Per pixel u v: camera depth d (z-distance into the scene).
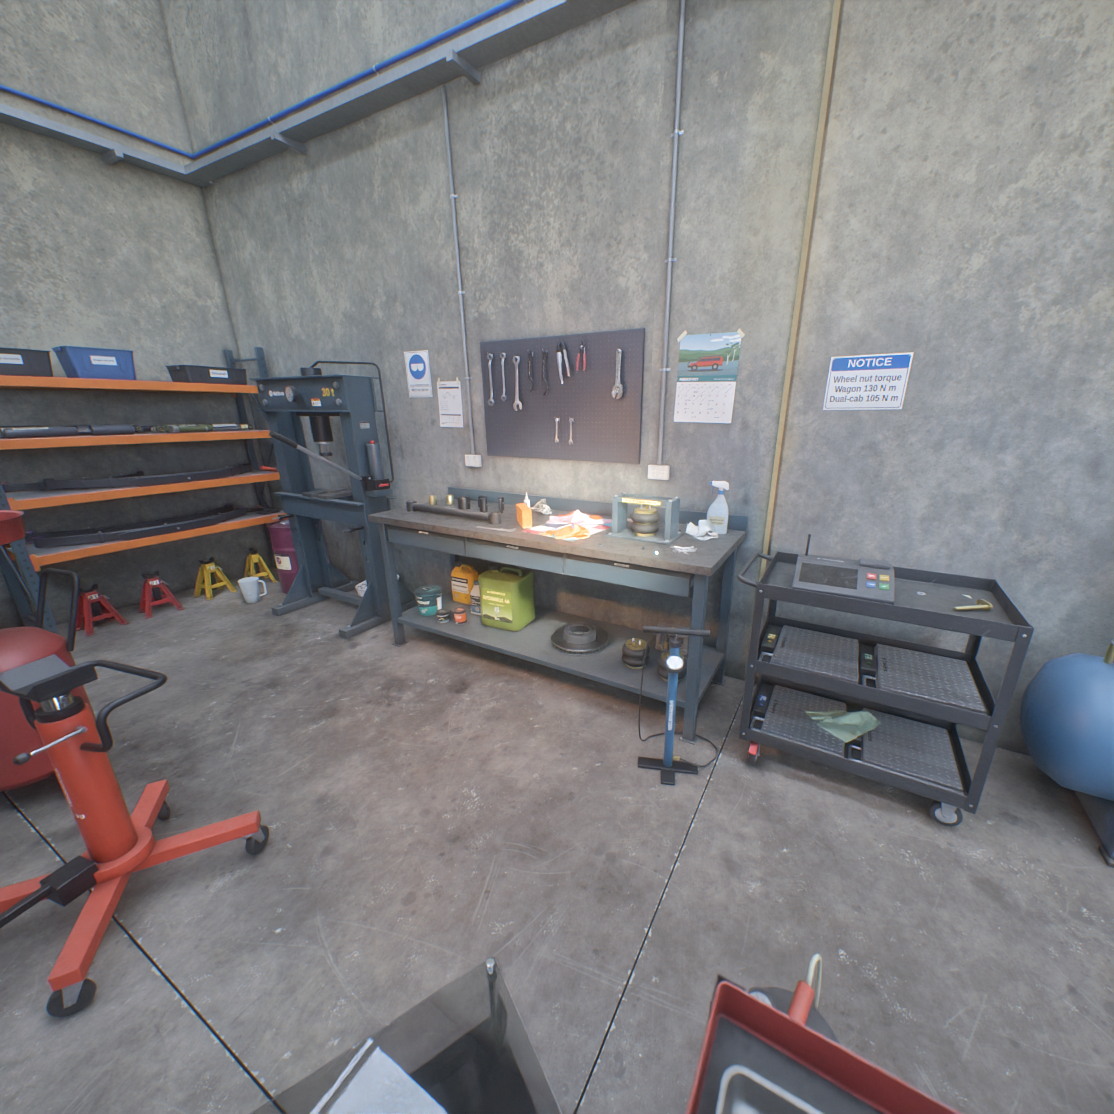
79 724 1.363
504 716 2.447
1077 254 1.695
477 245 2.827
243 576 4.535
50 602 3.511
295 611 3.743
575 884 1.593
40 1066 1.180
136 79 3.490
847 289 2.032
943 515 2.084
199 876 1.643
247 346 4.180
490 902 1.539
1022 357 1.832
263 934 1.461
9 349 2.906
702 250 2.257
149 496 3.892
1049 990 1.315
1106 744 1.572
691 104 2.125
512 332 2.873
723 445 2.451
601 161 2.369
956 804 1.734
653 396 2.559
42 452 3.364
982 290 1.835
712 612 2.737
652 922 1.495
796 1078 0.537
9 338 3.166
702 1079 0.535
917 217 1.868
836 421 2.180
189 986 1.337
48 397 3.350
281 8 3.039
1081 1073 1.152
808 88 1.922
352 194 3.172
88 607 3.412
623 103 2.254
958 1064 1.169
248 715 2.484
